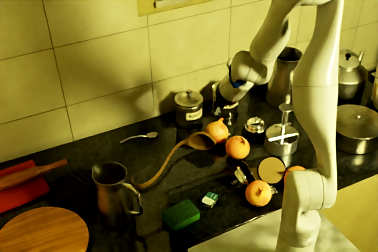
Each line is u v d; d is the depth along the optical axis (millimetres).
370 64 2197
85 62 1526
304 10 1815
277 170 1527
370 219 1937
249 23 1733
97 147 1672
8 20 1338
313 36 996
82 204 1460
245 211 1479
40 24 1386
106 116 1693
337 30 963
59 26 1415
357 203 1800
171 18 1572
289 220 1115
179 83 1753
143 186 1530
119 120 1730
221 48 1744
